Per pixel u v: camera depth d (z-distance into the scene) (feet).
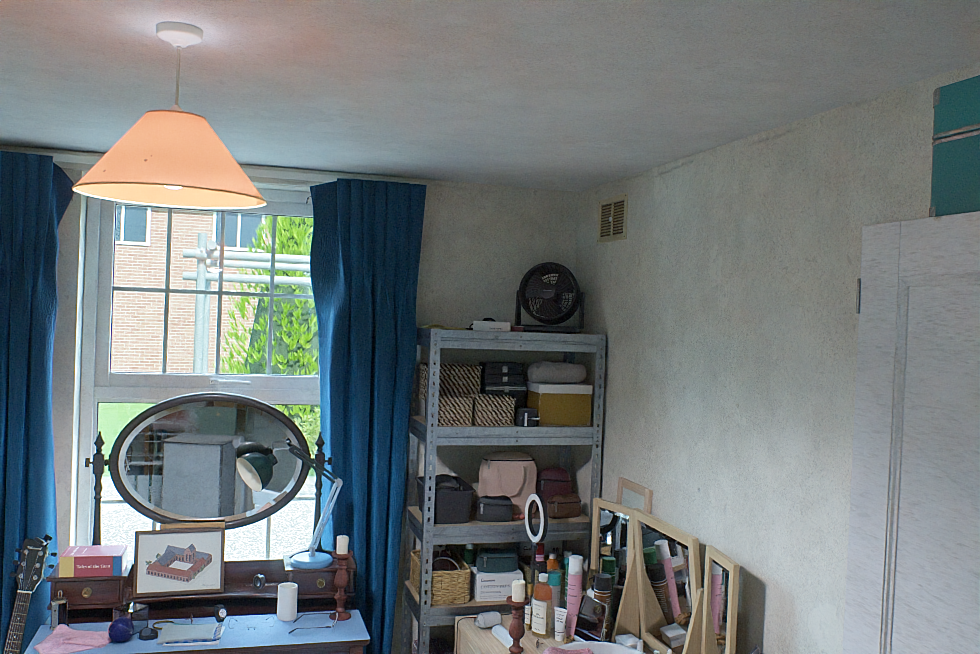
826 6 4.789
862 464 3.994
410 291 11.119
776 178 7.749
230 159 5.565
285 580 10.518
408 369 11.063
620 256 10.866
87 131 9.190
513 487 11.189
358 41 5.774
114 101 7.759
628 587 9.561
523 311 12.078
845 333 6.797
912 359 3.753
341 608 9.899
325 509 10.309
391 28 5.483
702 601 8.223
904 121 6.255
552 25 5.308
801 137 7.418
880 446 3.886
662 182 9.851
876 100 6.542
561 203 12.202
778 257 7.682
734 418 8.269
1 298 9.908
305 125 8.507
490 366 11.295
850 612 4.030
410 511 11.253
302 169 11.124
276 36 5.728
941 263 3.583
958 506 3.481
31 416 10.021
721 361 8.527
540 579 9.785
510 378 11.333
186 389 11.221
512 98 7.140
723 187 8.600
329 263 11.107
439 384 11.000
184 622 9.551
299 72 6.591
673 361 9.461
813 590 7.050
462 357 11.846
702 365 8.871
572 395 11.117
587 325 11.807
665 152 9.152
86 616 9.598
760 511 7.805
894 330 3.829
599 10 5.015
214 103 7.709
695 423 8.964
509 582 10.899
